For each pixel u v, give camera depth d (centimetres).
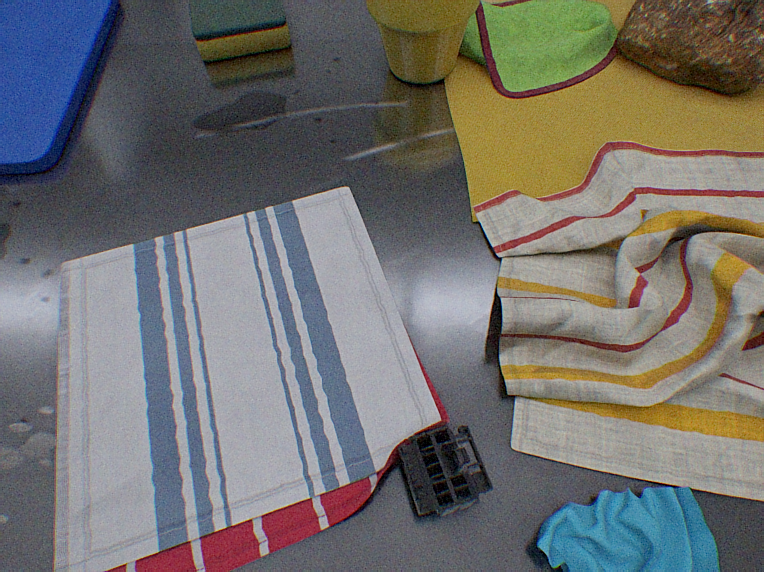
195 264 38.7
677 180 41.5
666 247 37.5
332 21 55.3
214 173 44.1
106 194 43.3
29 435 32.7
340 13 56.1
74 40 52.5
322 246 39.2
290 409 32.5
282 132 46.5
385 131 46.1
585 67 49.0
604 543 27.0
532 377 32.0
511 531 28.8
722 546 28.1
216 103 48.9
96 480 30.7
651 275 35.9
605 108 46.5
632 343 31.2
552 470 30.4
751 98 46.4
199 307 36.7
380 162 44.1
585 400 31.4
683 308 34.9
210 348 35.0
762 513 28.9
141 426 32.3
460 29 44.7
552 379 31.8
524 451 30.9
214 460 31.1
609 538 27.5
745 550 28.0
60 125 46.2
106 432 32.2
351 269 38.0
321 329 35.4
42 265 39.7
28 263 39.8
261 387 33.4
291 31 54.6
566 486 30.0
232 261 38.7
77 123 48.1
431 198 41.8
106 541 29.0
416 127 46.3
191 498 30.0
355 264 38.2
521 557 28.1
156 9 57.7
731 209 39.9
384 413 32.2
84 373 34.4
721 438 30.9
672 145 43.8
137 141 46.6
